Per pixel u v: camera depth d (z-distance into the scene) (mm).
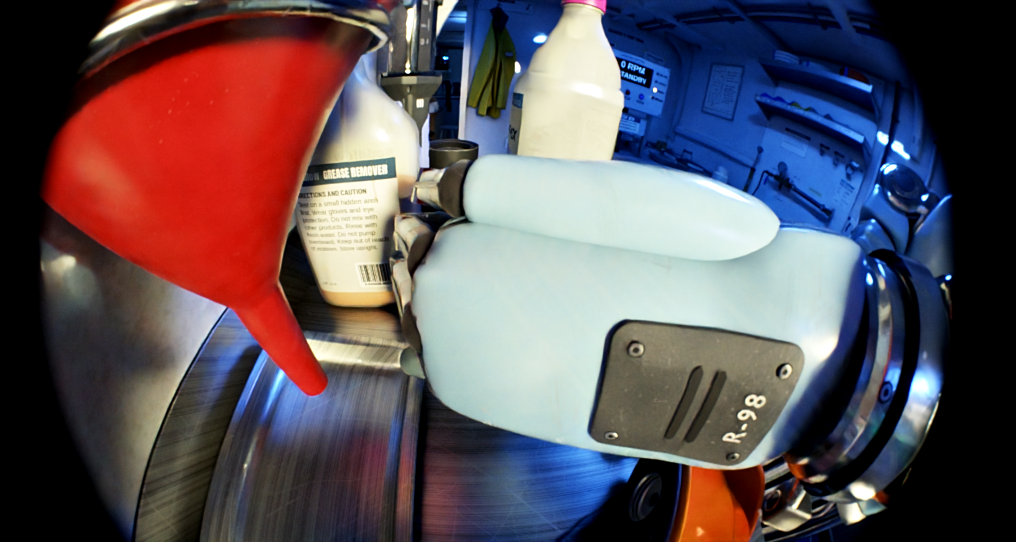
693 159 1785
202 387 87
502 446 140
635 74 1063
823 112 543
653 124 2024
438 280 62
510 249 56
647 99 1146
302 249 215
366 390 155
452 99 4465
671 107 1904
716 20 806
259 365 132
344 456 117
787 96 757
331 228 164
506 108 1968
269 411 123
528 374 56
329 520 85
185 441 61
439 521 100
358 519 90
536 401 57
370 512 95
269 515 73
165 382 60
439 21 283
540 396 56
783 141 889
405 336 79
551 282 50
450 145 371
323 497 94
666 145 1996
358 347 163
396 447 126
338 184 147
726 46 1078
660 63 1659
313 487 97
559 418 56
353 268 187
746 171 1254
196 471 59
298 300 209
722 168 1320
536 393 56
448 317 63
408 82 197
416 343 77
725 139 1396
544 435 62
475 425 150
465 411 73
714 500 66
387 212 167
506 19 1433
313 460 110
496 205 57
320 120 51
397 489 98
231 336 120
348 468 112
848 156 463
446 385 73
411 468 107
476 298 57
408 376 163
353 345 162
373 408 146
